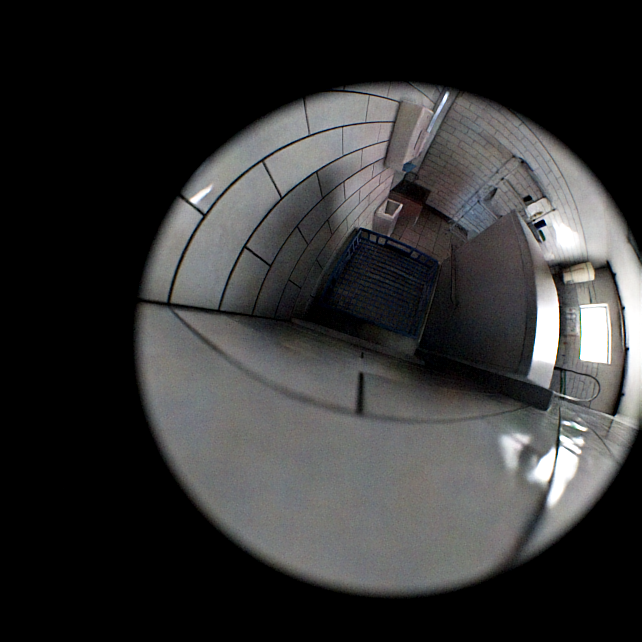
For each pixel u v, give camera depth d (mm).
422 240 1610
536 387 202
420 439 64
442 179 859
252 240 102
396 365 331
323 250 407
